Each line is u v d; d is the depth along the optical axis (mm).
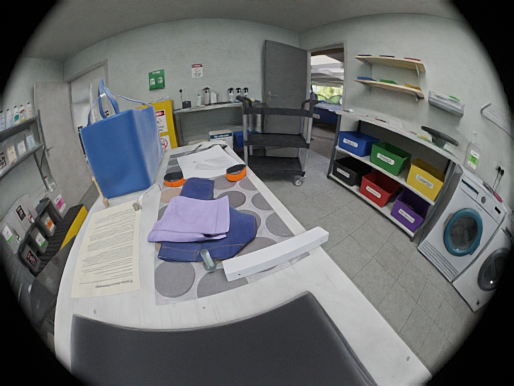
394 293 547
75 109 3290
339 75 5190
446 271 377
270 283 199
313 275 204
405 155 1163
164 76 1715
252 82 2330
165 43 1428
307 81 2488
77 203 1270
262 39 1952
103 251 201
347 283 180
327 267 213
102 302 110
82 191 1458
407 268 663
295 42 2152
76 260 150
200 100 2063
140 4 573
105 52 980
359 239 1039
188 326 130
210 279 202
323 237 254
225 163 571
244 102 1357
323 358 80
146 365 52
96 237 226
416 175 819
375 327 99
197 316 146
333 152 1740
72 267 130
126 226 278
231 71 2100
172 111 1733
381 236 1015
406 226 945
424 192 755
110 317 95
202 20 1429
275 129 2681
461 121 393
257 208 354
